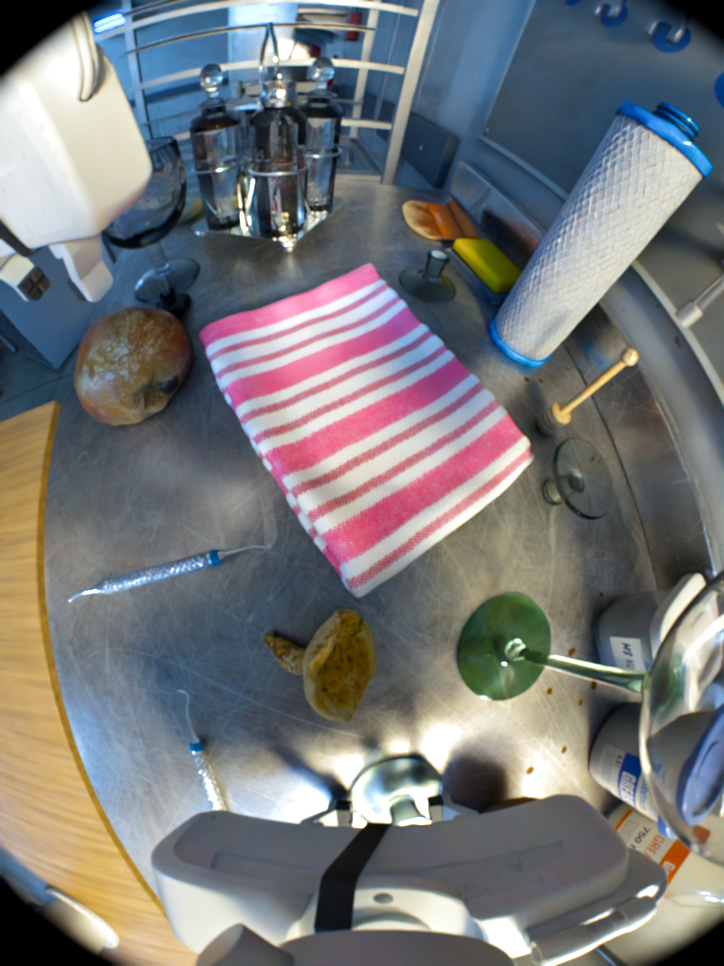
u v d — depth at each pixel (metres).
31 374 0.978
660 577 0.218
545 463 0.239
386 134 0.536
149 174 0.057
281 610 0.170
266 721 0.145
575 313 0.204
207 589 0.165
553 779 0.152
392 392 0.218
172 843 0.050
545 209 0.269
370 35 0.280
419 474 0.200
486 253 0.284
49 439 0.225
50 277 0.722
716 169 0.070
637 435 0.233
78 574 0.146
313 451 0.192
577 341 0.279
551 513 0.225
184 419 0.197
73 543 0.151
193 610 0.159
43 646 0.159
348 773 0.141
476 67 0.213
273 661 0.159
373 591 0.184
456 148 0.364
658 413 0.206
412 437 0.209
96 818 0.103
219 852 0.058
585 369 0.279
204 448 0.193
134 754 0.114
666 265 0.157
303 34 0.739
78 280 0.083
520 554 0.209
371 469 0.195
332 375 0.215
